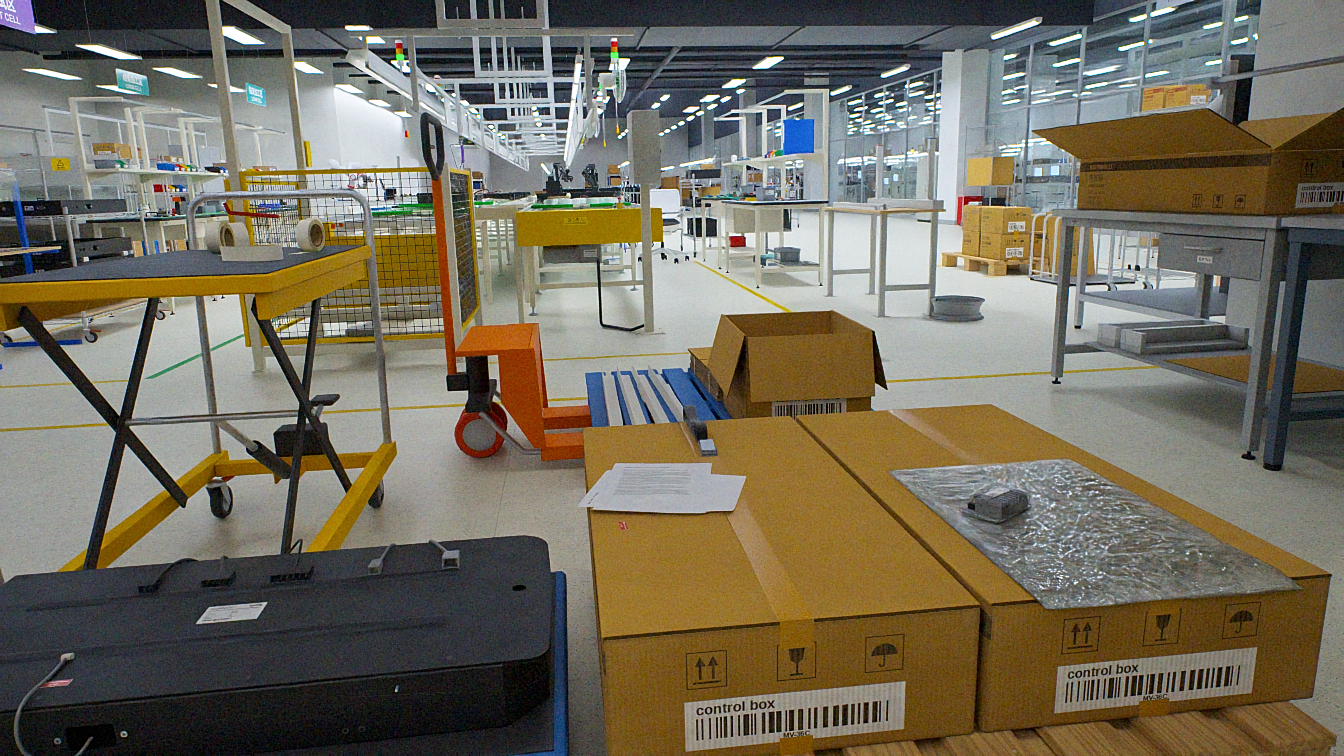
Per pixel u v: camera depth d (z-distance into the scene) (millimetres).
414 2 12476
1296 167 2744
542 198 9524
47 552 2368
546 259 5949
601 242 5893
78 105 16424
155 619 1353
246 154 17528
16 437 3541
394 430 3495
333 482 2882
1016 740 1235
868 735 1227
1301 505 2462
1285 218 2622
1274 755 1226
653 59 18299
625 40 14066
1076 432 3219
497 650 1235
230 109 4455
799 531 1472
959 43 15238
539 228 5822
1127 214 3353
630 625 1171
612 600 1244
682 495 1655
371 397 4073
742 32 13615
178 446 3350
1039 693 1248
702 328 5785
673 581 1297
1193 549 1361
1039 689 1246
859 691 1210
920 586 1261
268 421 3687
